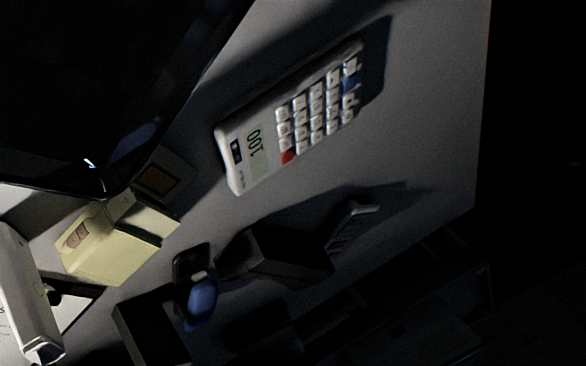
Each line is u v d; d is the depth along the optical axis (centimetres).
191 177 47.6
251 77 42.5
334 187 61.1
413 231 79.9
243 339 82.7
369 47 44.6
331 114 47.5
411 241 82.8
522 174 269.1
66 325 63.9
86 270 48.4
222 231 60.1
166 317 65.3
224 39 26.2
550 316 424.7
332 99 45.8
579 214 357.1
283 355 85.1
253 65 41.6
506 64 186.8
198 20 26.4
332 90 44.9
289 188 57.8
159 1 25.1
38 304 40.9
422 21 44.3
